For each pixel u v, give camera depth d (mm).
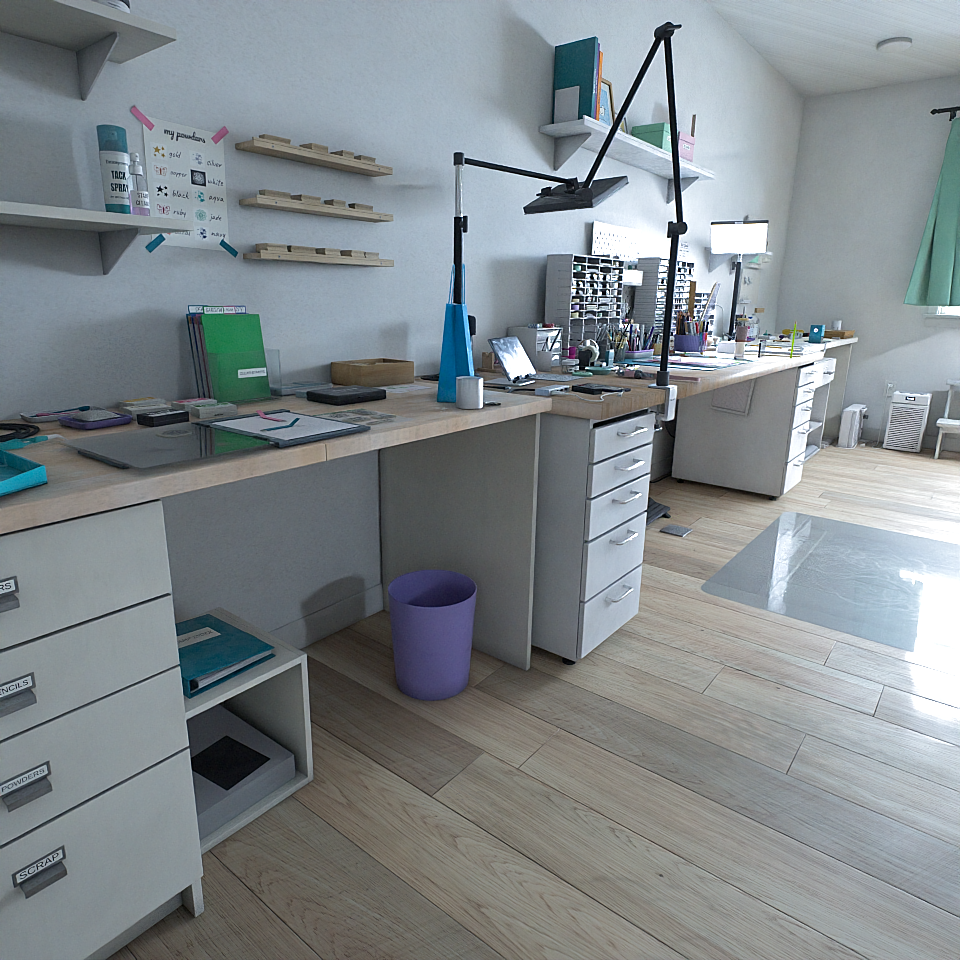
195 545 1603
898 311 4686
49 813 854
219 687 1204
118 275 1361
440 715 1621
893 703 1703
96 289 1334
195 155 1441
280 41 1552
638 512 1936
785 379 3254
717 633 2044
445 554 1930
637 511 1929
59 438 1095
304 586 1893
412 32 1856
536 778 1415
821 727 1601
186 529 1577
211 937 1053
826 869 1200
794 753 1507
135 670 912
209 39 1424
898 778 1434
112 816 922
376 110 1804
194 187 1452
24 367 1259
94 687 872
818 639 2018
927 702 1709
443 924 1082
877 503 3401
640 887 1157
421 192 1988
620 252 2974
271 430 1139
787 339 4338
